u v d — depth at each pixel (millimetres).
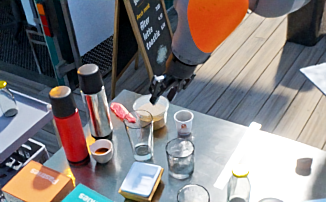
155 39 2761
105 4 2984
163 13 2843
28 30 3192
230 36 3467
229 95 2879
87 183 1274
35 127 1528
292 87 2844
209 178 1218
